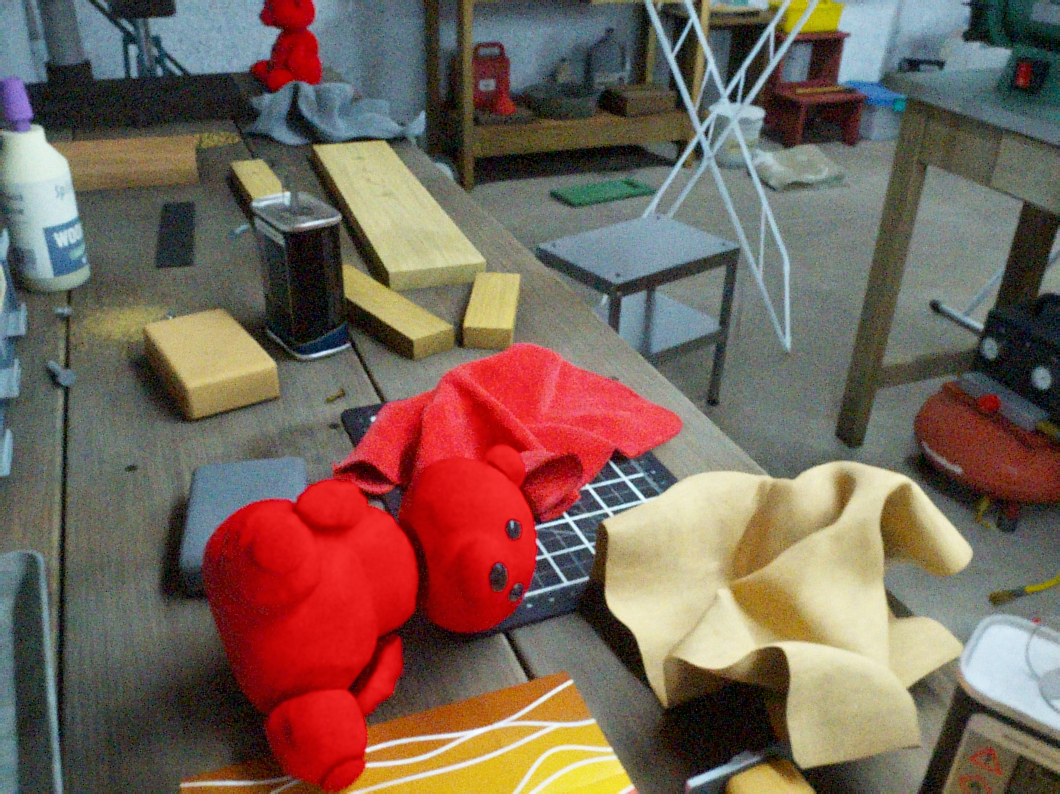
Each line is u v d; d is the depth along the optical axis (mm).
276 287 728
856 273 3305
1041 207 1723
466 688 455
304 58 1490
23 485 586
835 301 3093
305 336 725
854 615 454
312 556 371
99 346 748
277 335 756
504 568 424
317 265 704
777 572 454
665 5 4520
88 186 1071
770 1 4652
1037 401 2000
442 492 440
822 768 420
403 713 441
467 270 867
